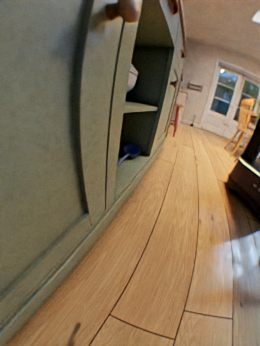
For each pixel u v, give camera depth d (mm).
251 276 169
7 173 70
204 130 2957
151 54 395
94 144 166
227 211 473
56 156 120
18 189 84
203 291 179
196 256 288
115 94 159
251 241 299
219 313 107
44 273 125
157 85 458
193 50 1998
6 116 56
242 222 403
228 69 1922
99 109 145
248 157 506
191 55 2102
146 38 305
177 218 431
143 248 315
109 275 230
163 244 331
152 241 339
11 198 77
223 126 2742
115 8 59
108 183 261
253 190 447
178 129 2056
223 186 670
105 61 111
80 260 242
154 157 760
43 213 122
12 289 60
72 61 84
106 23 76
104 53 102
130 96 541
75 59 85
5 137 61
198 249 311
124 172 477
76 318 109
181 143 1312
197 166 865
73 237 194
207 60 1974
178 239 349
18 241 86
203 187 634
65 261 182
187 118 3013
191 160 944
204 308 132
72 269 211
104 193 262
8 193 73
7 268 65
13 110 59
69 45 70
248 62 1394
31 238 107
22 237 92
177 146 1187
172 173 720
